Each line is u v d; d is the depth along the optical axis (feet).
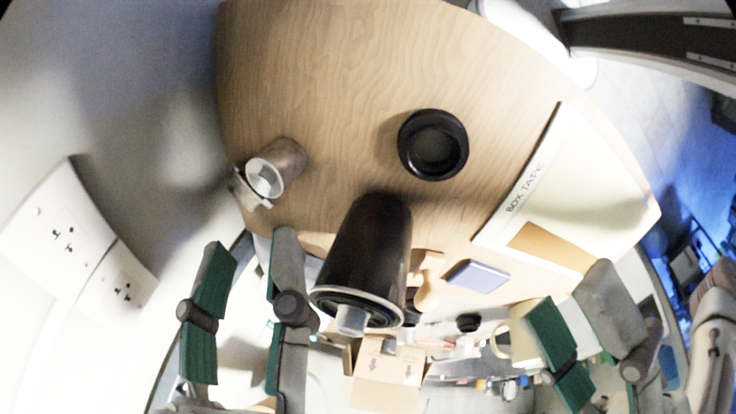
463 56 0.340
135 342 0.316
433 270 0.838
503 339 4.116
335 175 0.686
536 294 0.906
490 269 0.796
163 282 0.528
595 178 0.375
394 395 1.642
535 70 0.289
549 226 0.567
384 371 1.895
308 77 0.461
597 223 0.467
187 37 0.273
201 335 0.214
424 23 0.306
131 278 0.306
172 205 0.538
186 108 0.446
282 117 0.565
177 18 0.187
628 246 0.453
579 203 0.458
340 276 0.425
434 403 3.568
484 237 0.693
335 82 0.462
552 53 0.936
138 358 0.306
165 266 0.539
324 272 0.467
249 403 1.619
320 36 0.370
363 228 0.530
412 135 0.444
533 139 0.417
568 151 0.375
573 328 2.803
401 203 0.642
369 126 0.537
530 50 0.259
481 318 1.184
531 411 3.043
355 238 0.507
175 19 0.183
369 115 0.514
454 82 0.394
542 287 0.848
